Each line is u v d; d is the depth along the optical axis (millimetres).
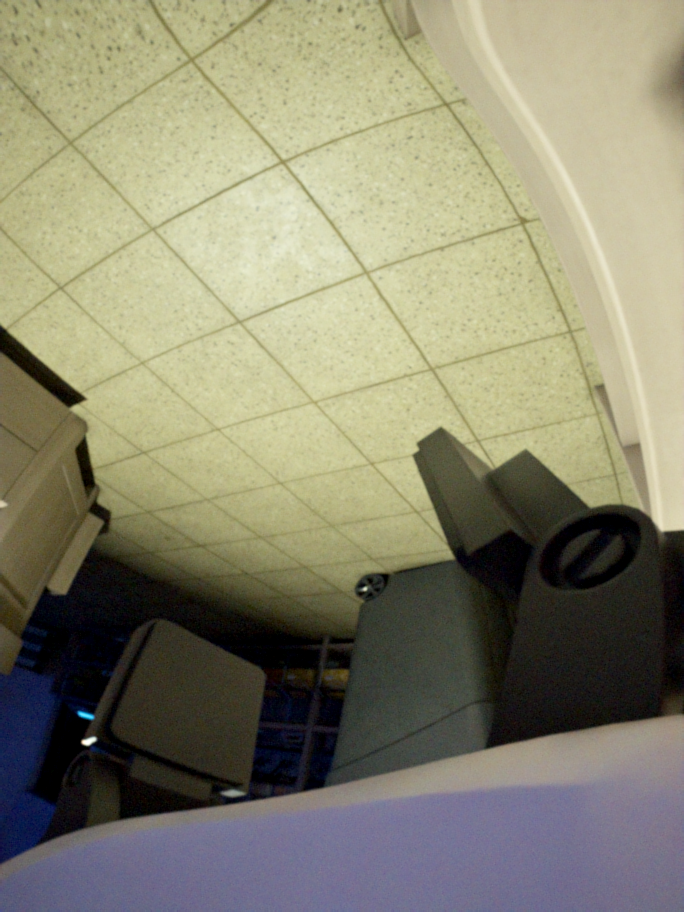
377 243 859
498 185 731
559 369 1054
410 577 1863
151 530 1907
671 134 105
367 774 1242
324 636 2787
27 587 1252
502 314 957
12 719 3353
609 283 159
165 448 1445
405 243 853
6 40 547
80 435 1365
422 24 367
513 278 886
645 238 140
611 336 713
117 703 73
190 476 1553
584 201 133
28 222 838
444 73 556
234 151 717
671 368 184
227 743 80
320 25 506
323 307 992
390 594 1847
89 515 1694
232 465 1479
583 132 112
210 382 1202
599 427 1185
